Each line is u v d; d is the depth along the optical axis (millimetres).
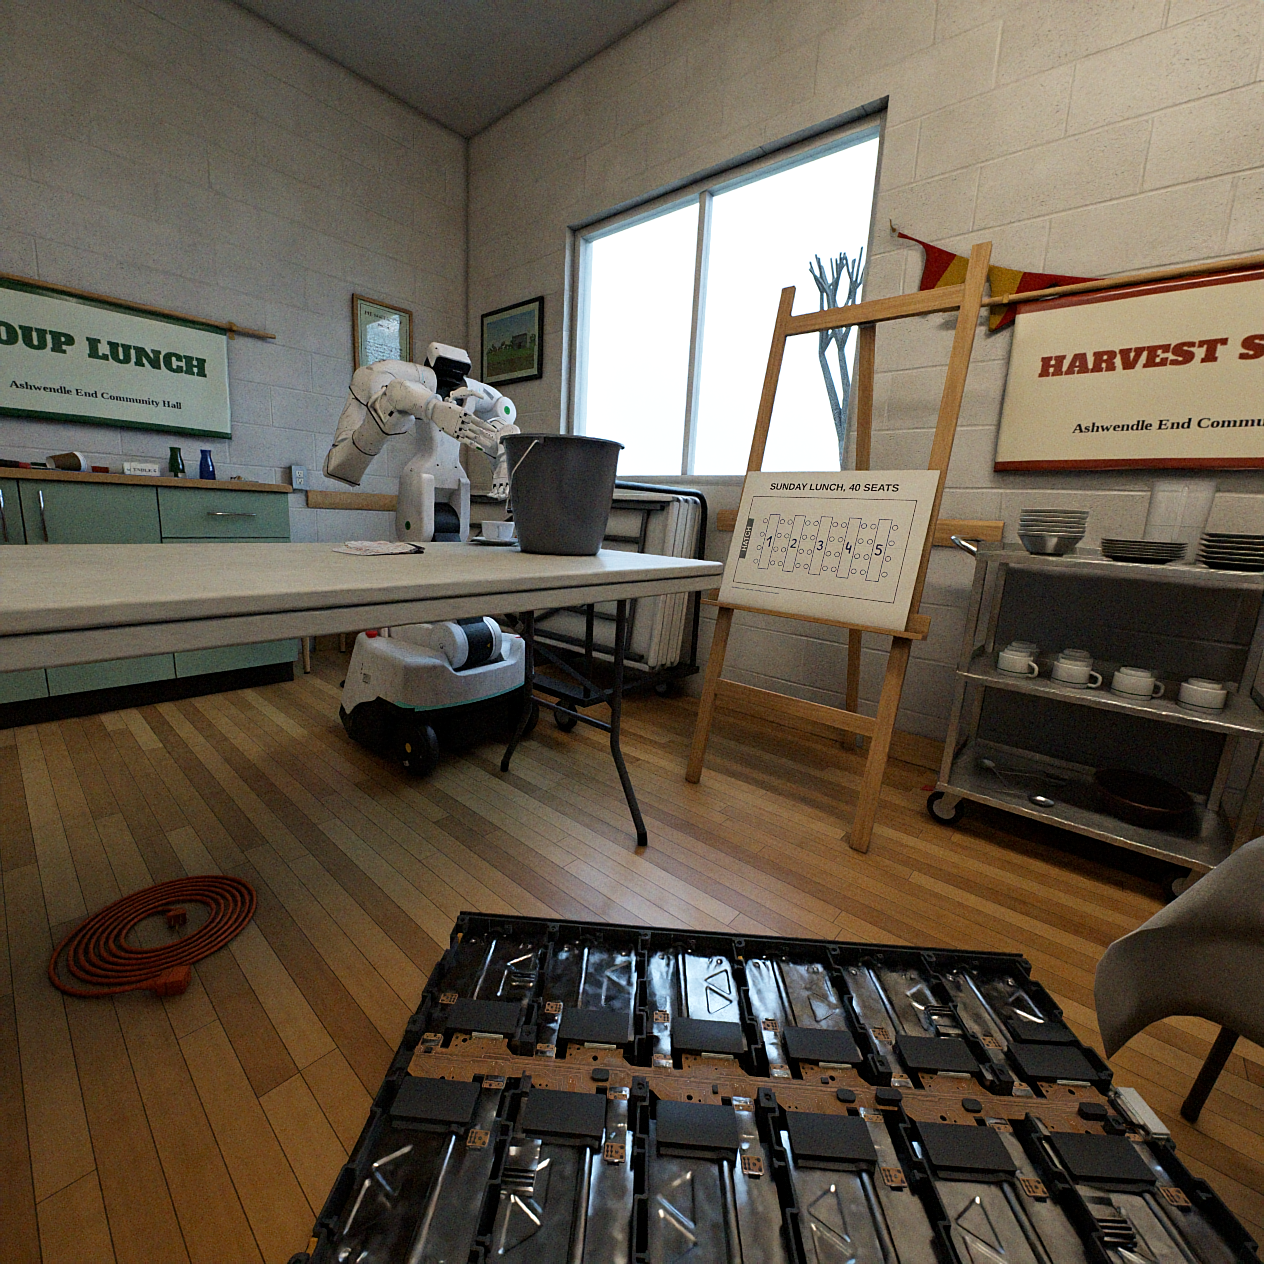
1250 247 1410
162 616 587
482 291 3425
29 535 1886
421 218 3238
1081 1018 1010
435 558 1142
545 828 1542
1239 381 1429
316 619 707
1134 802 1537
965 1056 764
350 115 2878
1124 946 467
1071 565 1361
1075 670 1435
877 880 1387
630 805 1489
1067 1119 695
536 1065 737
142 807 1530
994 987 898
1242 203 1409
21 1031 877
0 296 2083
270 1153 735
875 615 1502
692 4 2324
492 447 1778
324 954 1071
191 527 2220
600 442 1309
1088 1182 623
